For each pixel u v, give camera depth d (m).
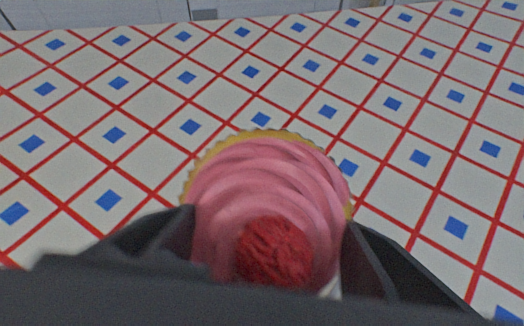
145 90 0.590
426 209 0.483
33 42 0.645
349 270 0.101
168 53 0.644
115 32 0.671
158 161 0.512
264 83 0.611
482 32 0.708
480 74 0.639
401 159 0.529
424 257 0.445
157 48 0.651
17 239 0.442
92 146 0.523
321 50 0.664
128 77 0.606
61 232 0.448
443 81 0.626
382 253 0.100
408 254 0.094
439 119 0.576
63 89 0.585
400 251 0.094
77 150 0.518
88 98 0.576
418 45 0.680
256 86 0.606
